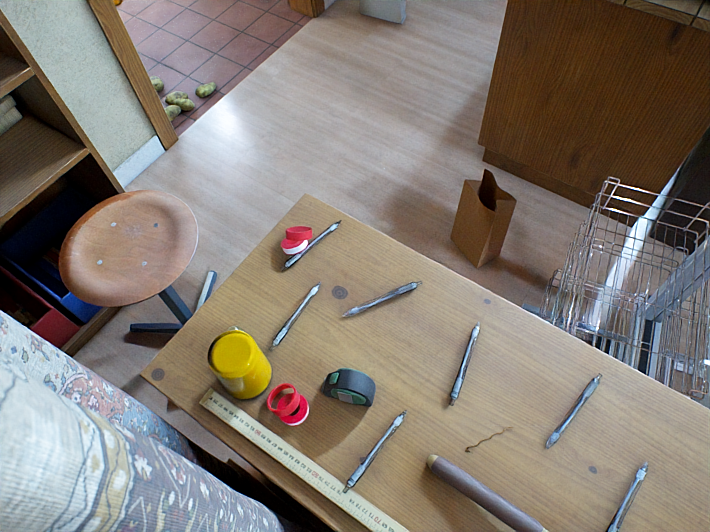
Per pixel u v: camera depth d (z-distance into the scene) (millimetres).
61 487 227
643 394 741
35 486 209
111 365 1769
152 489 310
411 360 785
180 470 367
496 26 2599
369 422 741
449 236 1968
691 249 1848
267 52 2587
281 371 787
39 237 1842
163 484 326
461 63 2470
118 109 1986
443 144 2210
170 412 1675
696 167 1652
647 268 1854
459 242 1909
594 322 1758
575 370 764
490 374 767
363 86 2422
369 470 707
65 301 1621
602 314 1772
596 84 1602
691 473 685
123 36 1838
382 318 823
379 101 2365
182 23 2748
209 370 793
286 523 786
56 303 1791
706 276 1361
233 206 2096
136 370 1755
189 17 2772
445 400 751
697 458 694
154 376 793
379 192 2094
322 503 689
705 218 1720
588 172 1871
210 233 2033
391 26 2643
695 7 1308
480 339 797
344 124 2301
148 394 1709
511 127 1926
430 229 1989
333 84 2440
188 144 2288
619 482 684
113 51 1846
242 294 859
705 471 685
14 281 1831
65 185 1883
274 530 650
